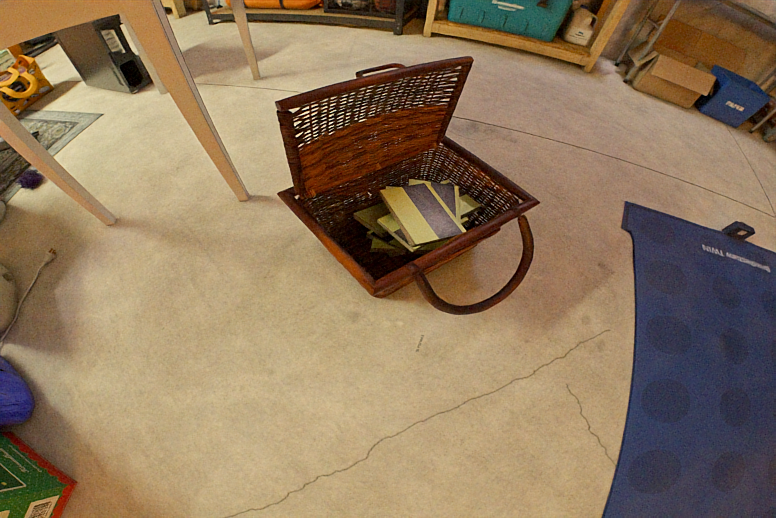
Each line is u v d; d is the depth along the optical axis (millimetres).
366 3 1519
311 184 619
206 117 587
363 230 850
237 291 749
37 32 302
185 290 740
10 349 603
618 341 725
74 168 943
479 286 790
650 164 1105
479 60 1443
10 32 281
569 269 829
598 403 641
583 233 896
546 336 728
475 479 552
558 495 527
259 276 773
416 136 676
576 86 1390
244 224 849
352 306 747
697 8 1147
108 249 784
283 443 577
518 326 739
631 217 941
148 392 604
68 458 490
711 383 641
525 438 600
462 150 716
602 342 723
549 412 632
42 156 541
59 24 306
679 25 1278
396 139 653
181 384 622
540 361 695
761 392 614
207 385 628
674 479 515
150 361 641
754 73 1326
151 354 650
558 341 722
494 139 1091
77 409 557
